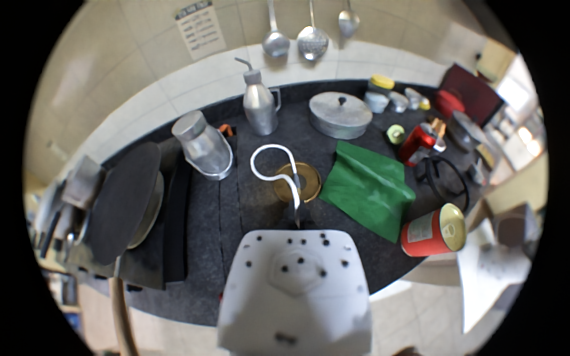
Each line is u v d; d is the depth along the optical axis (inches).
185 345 18.20
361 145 13.13
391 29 10.15
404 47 12.20
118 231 4.97
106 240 4.50
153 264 5.51
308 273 3.01
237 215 10.32
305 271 3.08
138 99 10.95
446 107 14.65
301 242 3.94
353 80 16.63
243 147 14.28
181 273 6.95
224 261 8.40
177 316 5.63
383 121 15.16
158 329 19.42
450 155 11.31
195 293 6.93
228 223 10.00
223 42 10.21
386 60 14.43
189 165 12.41
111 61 5.58
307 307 2.14
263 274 3.01
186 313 5.91
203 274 7.81
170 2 4.68
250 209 10.53
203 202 11.13
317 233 4.38
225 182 12.09
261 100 11.58
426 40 10.28
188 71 11.43
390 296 25.11
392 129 12.11
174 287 7.00
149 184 6.77
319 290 2.50
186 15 6.48
